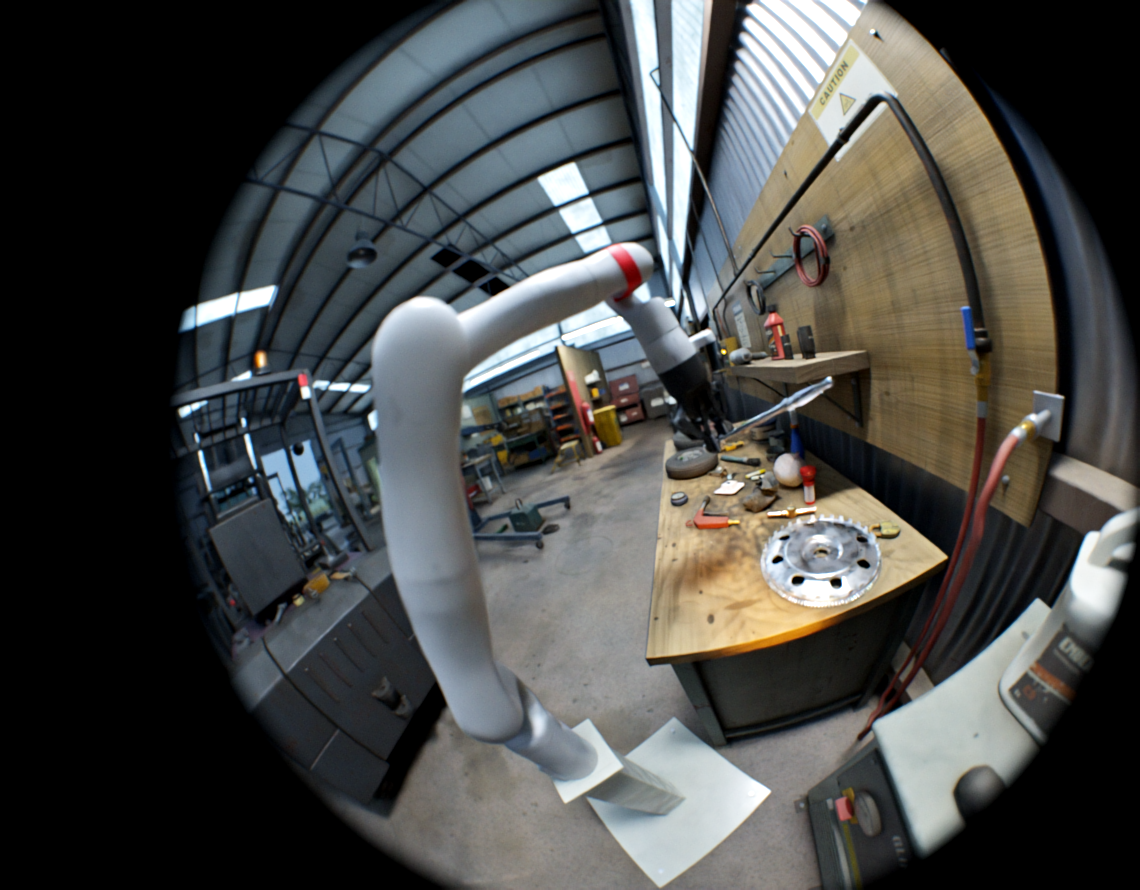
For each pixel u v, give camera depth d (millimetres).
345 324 4314
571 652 1313
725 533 747
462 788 415
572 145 3087
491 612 1743
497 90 1488
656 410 8266
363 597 667
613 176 4141
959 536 282
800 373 566
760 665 505
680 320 7491
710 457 1190
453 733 706
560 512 3455
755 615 452
